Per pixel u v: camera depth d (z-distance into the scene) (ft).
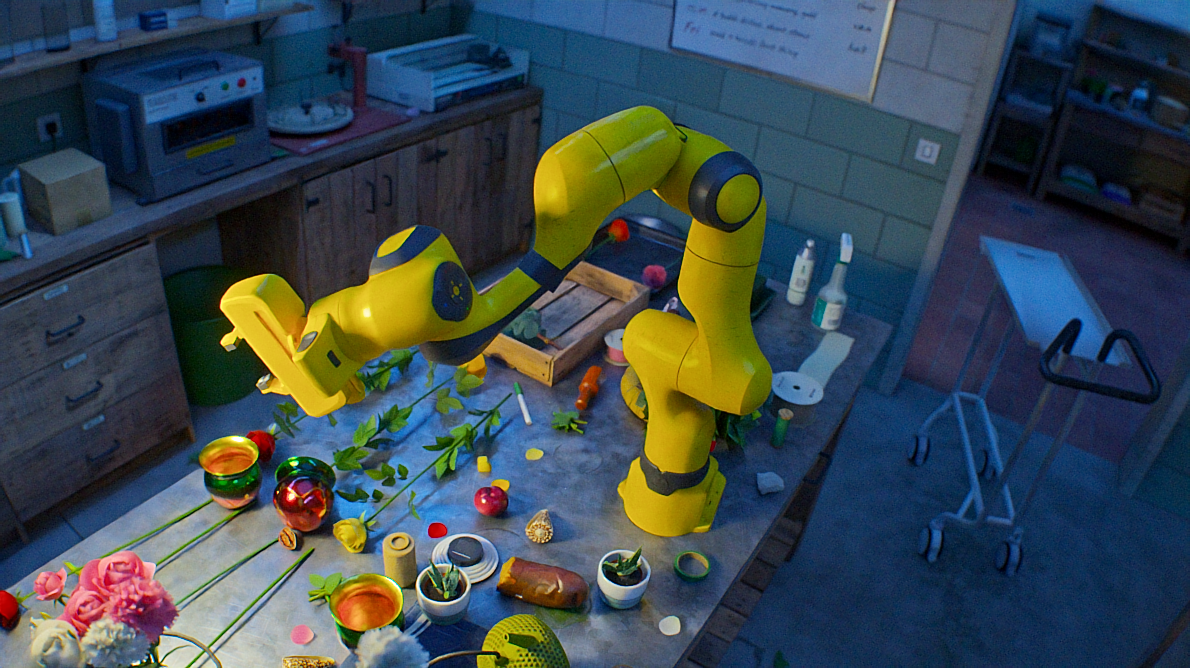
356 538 4.124
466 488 4.722
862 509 9.110
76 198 6.855
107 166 7.871
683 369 4.010
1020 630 7.623
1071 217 18.938
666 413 4.219
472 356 3.224
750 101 10.546
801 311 6.976
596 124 3.217
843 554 8.465
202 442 8.886
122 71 7.619
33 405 6.747
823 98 9.972
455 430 5.017
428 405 5.350
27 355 6.534
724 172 3.219
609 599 4.021
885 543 8.651
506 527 4.489
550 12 11.635
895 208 10.047
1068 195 19.166
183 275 9.678
